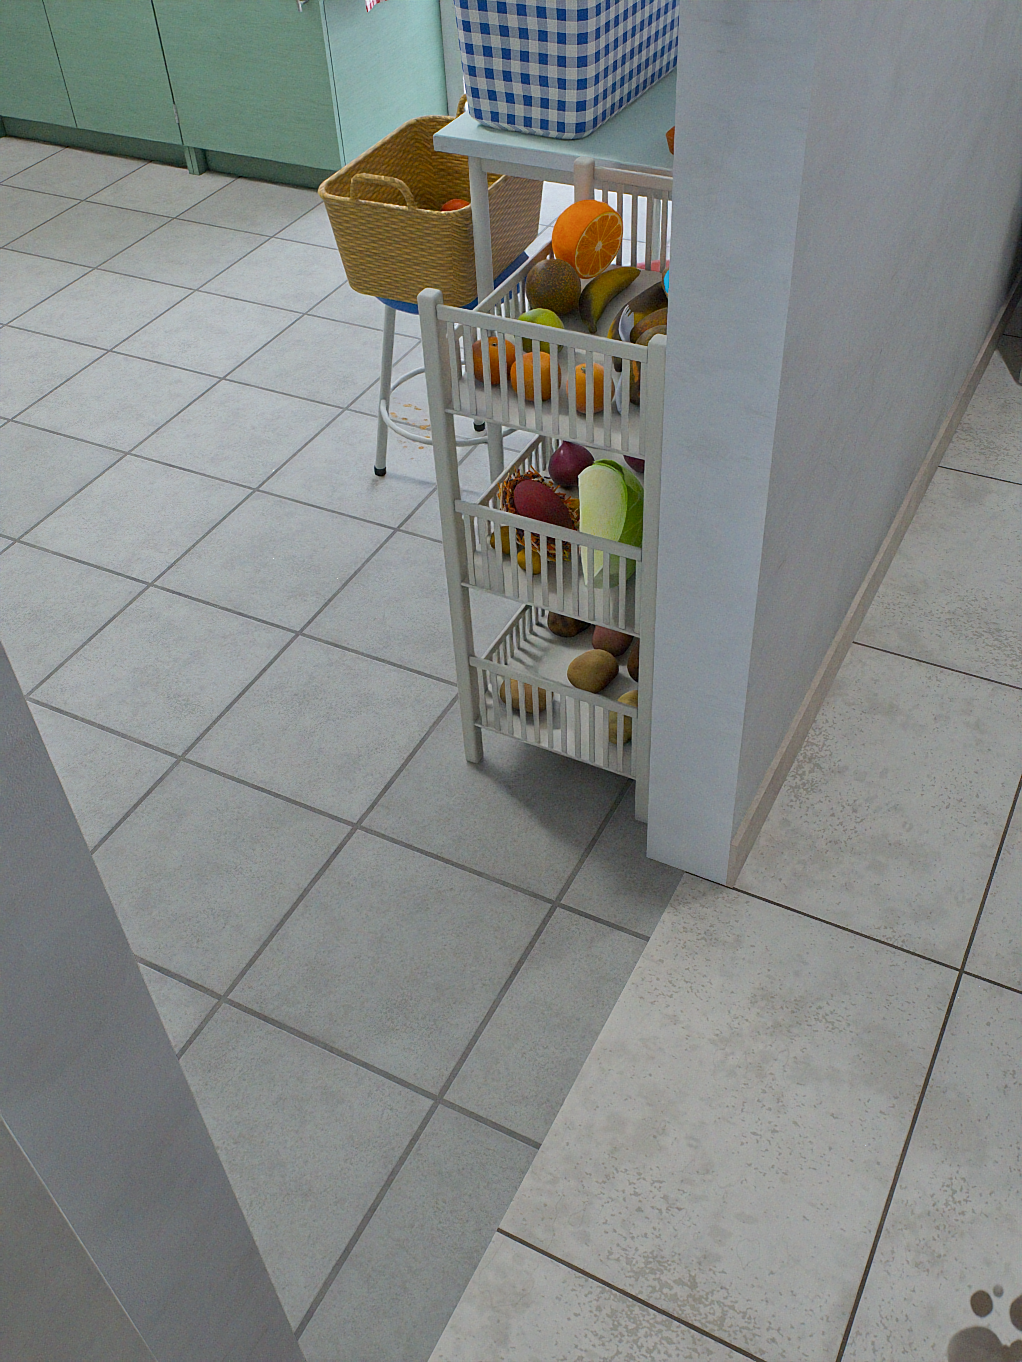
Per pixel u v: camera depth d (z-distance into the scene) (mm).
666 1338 1371
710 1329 1375
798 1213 1461
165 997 1713
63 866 493
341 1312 1407
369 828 1911
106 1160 580
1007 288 2787
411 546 2411
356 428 2722
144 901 1832
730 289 1222
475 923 1776
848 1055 1602
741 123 1118
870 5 1160
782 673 1722
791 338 1251
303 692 2134
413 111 3725
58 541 2478
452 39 3742
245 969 1739
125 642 2249
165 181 3756
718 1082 1584
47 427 2787
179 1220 658
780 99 1089
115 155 3924
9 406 2860
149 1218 630
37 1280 487
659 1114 1557
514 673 1817
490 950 1742
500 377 1495
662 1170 1506
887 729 2006
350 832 1907
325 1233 1471
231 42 3410
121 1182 597
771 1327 1373
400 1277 1431
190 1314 700
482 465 2597
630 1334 1375
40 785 468
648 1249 1440
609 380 1426
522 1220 1471
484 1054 1628
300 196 3628
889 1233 1440
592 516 1706
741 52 1080
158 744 2061
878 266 1518
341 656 2194
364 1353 1375
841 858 1827
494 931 1765
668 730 1654
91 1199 578
